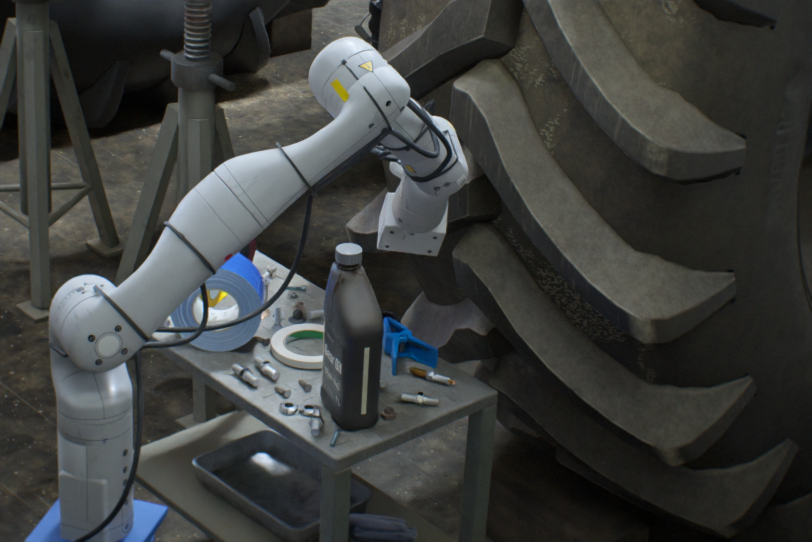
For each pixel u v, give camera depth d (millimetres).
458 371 2937
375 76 2339
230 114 5116
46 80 4077
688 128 2661
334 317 2735
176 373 3894
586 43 2689
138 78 4953
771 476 3086
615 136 2654
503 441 3720
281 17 5472
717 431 2927
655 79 2681
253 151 4906
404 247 2882
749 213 2792
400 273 4338
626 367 2918
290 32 5510
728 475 3073
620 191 2752
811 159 3710
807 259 3433
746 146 2738
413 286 4284
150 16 4884
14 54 4072
